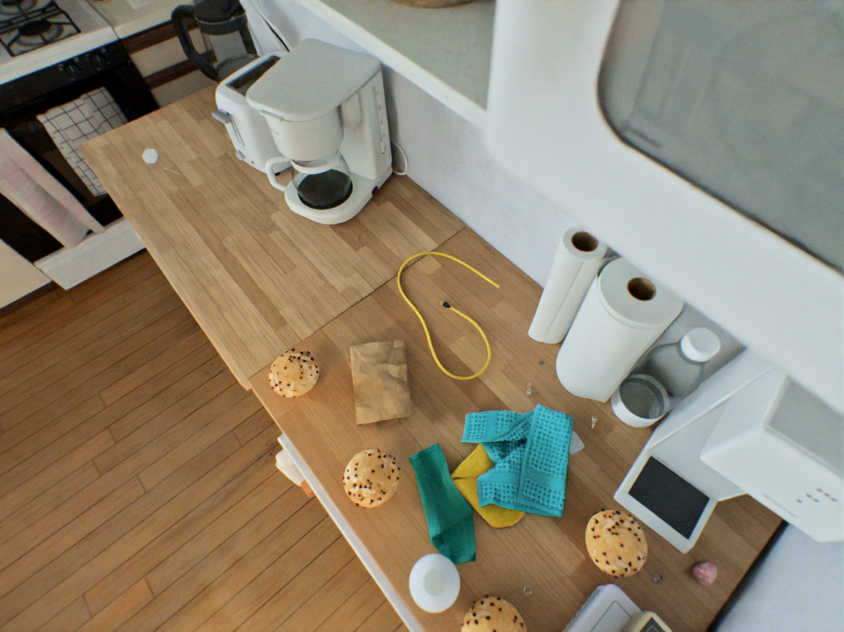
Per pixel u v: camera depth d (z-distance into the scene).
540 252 0.920
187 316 2.026
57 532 1.581
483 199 0.967
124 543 1.560
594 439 0.814
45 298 2.087
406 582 0.705
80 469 1.690
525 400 0.853
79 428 1.770
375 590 1.478
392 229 1.074
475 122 0.366
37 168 1.600
